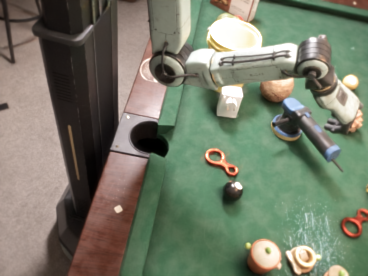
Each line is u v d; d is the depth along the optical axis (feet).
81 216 4.766
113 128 4.188
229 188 3.226
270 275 2.947
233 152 3.710
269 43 5.007
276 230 3.213
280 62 2.548
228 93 3.783
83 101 3.119
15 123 6.730
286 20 5.448
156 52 2.907
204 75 2.865
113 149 3.360
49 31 2.621
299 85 4.519
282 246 3.123
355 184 3.649
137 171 3.250
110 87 3.639
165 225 3.110
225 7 5.332
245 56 2.702
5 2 6.882
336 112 2.830
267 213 3.311
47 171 6.178
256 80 2.783
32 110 6.979
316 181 3.611
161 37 2.764
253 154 3.727
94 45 2.887
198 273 2.885
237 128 3.926
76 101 3.079
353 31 5.511
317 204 3.440
